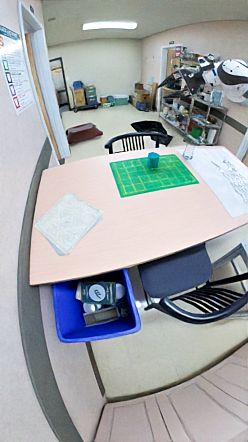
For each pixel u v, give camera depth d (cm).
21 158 58.3
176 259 74.6
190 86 39.2
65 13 63.8
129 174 75.1
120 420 27.9
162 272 71.3
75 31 149.8
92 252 51.2
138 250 51.3
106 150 227.0
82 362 57.8
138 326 51.8
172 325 89.8
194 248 77.7
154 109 373.0
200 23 79.8
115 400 53.9
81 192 68.7
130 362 74.6
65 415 17.3
